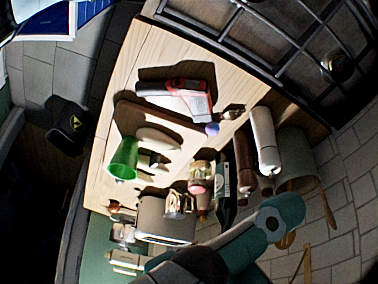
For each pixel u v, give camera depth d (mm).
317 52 371
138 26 359
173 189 823
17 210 3553
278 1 304
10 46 1222
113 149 632
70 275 1260
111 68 1476
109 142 606
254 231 85
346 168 443
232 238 82
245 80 440
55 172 2950
